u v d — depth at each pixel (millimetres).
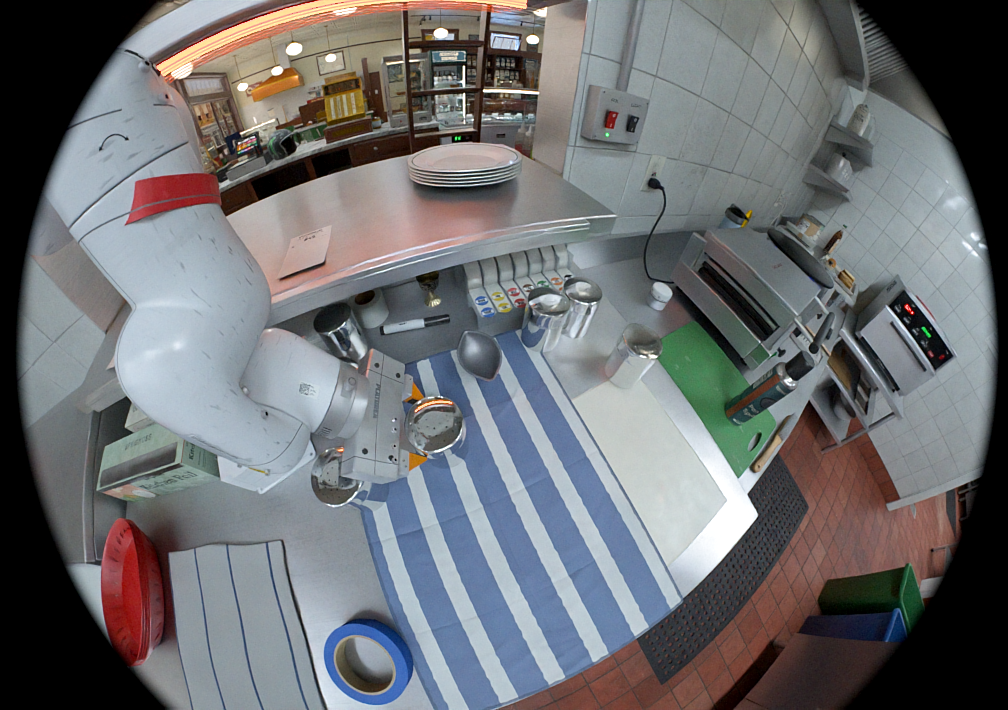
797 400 537
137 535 140
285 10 130
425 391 418
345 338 390
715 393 535
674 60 348
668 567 269
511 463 360
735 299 588
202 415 87
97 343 202
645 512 319
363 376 250
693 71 373
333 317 377
